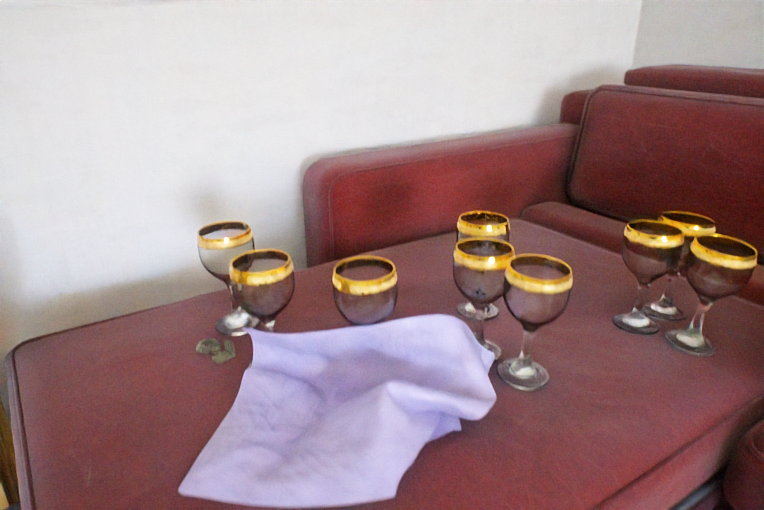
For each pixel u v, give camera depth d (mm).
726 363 837
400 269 1163
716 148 1245
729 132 1221
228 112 1243
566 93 1825
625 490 638
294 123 1338
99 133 1116
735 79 1320
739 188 1211
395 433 617
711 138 1251
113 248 1202
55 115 1065
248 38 1216
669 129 1328
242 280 729
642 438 697
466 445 665
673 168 1328
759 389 807
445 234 1362
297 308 1005
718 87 1349
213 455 650
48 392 787
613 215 1495
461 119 1617
